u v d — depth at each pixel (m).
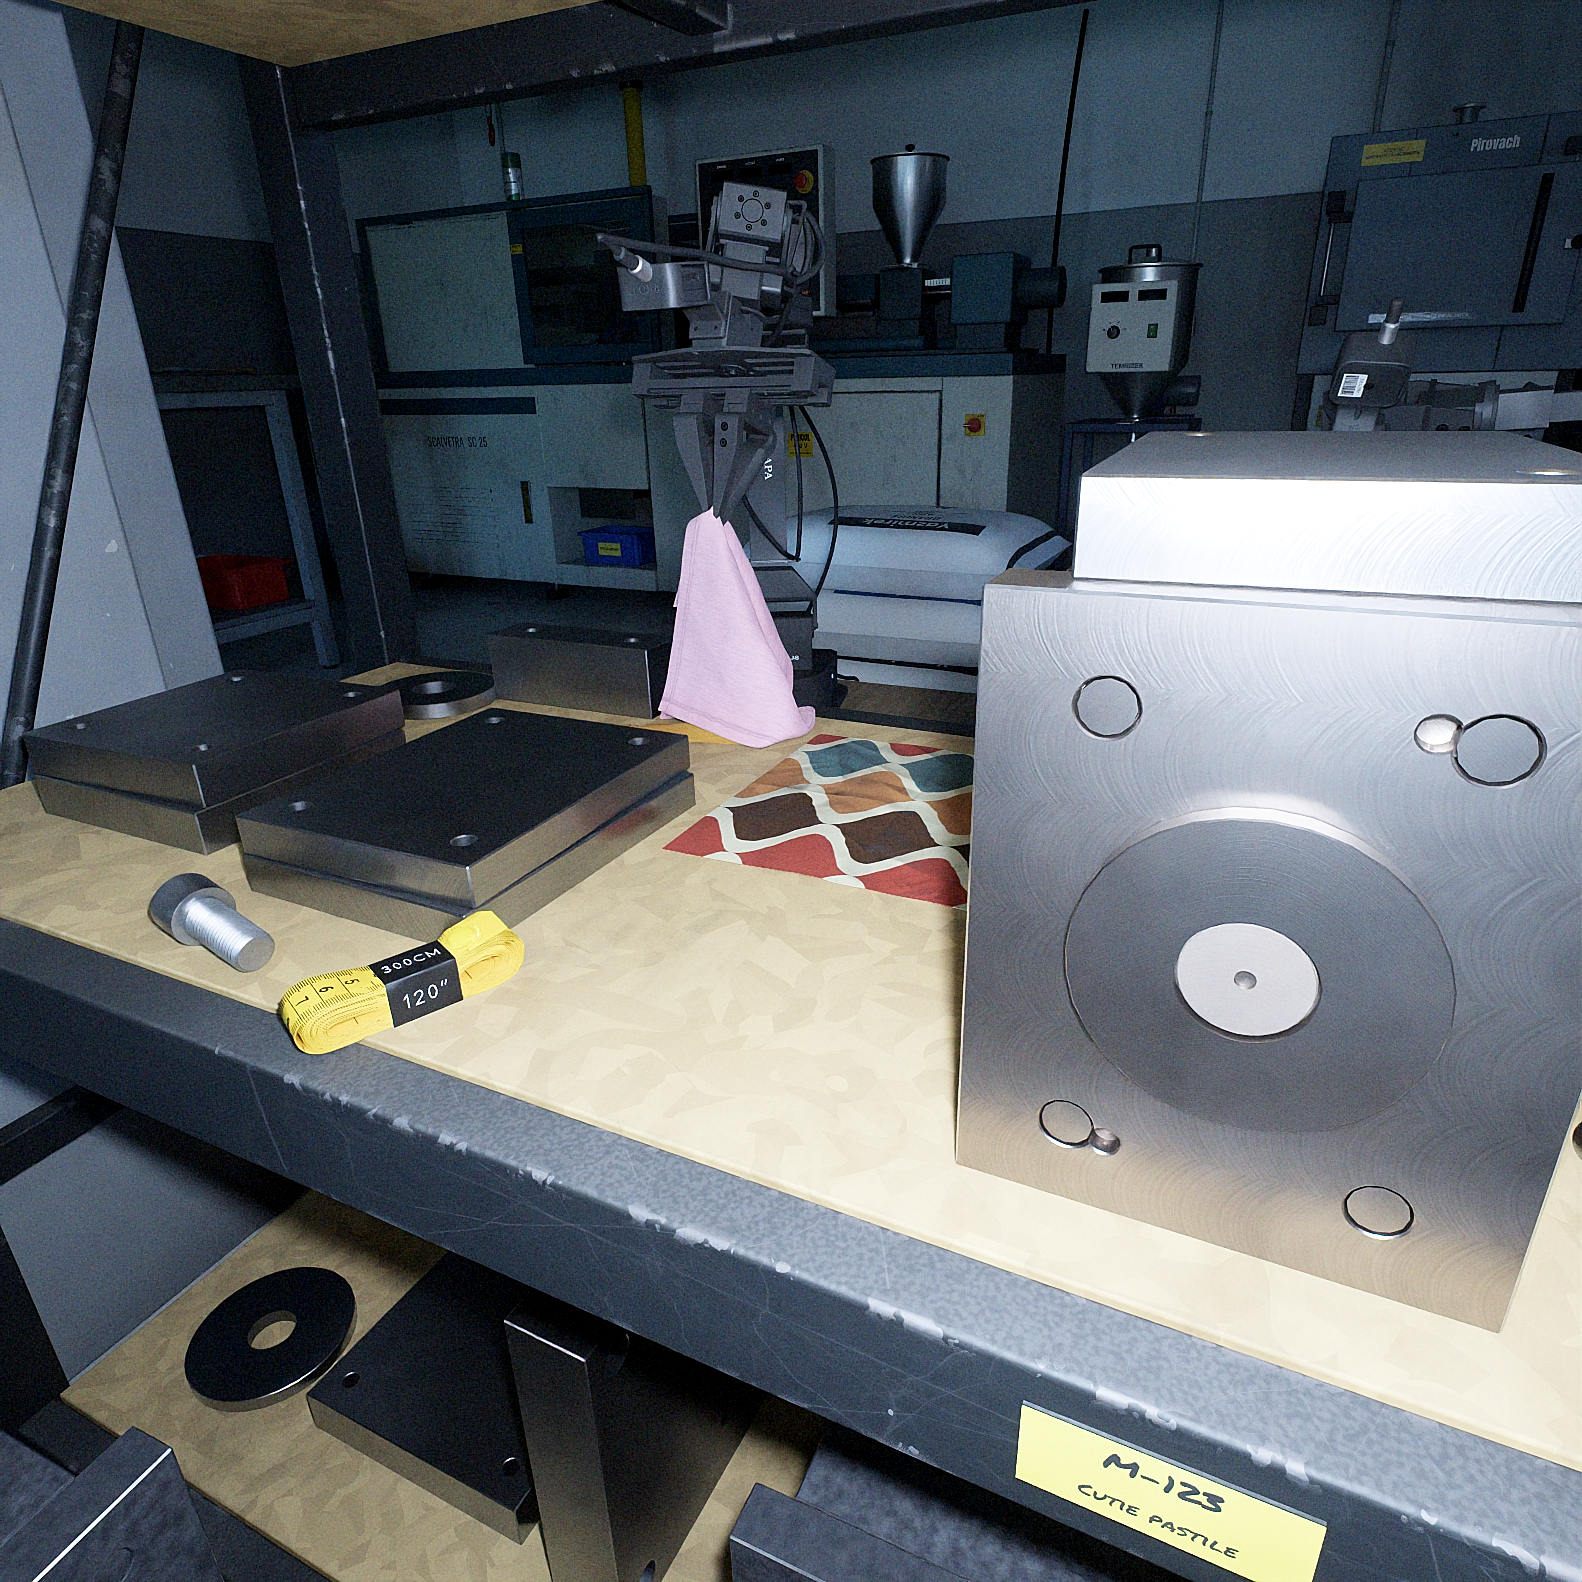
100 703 0.834
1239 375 3.826
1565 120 2.618
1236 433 0.389
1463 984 0.248
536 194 4.828
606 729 0.634
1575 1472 0.243
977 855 0.294
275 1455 0.733
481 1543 0.674
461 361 3.910
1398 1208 0.277
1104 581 0.264
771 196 0.695
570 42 0.685
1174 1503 0.264
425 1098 0.380
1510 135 2.674
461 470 3.998
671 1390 0.620
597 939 0.482
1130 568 0.260
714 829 0.593
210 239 3.936
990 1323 0.285
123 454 0.916
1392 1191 0.276
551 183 4.775
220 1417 0.761
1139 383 2.985
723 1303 0.321
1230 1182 0.296
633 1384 0.575
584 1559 0.604
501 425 3.837
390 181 4.626
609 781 0.552
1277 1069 0.268
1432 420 0.786
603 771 0.566
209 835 0.577
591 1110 0.370
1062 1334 0.281
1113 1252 0.305
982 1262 0.305
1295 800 0.250
